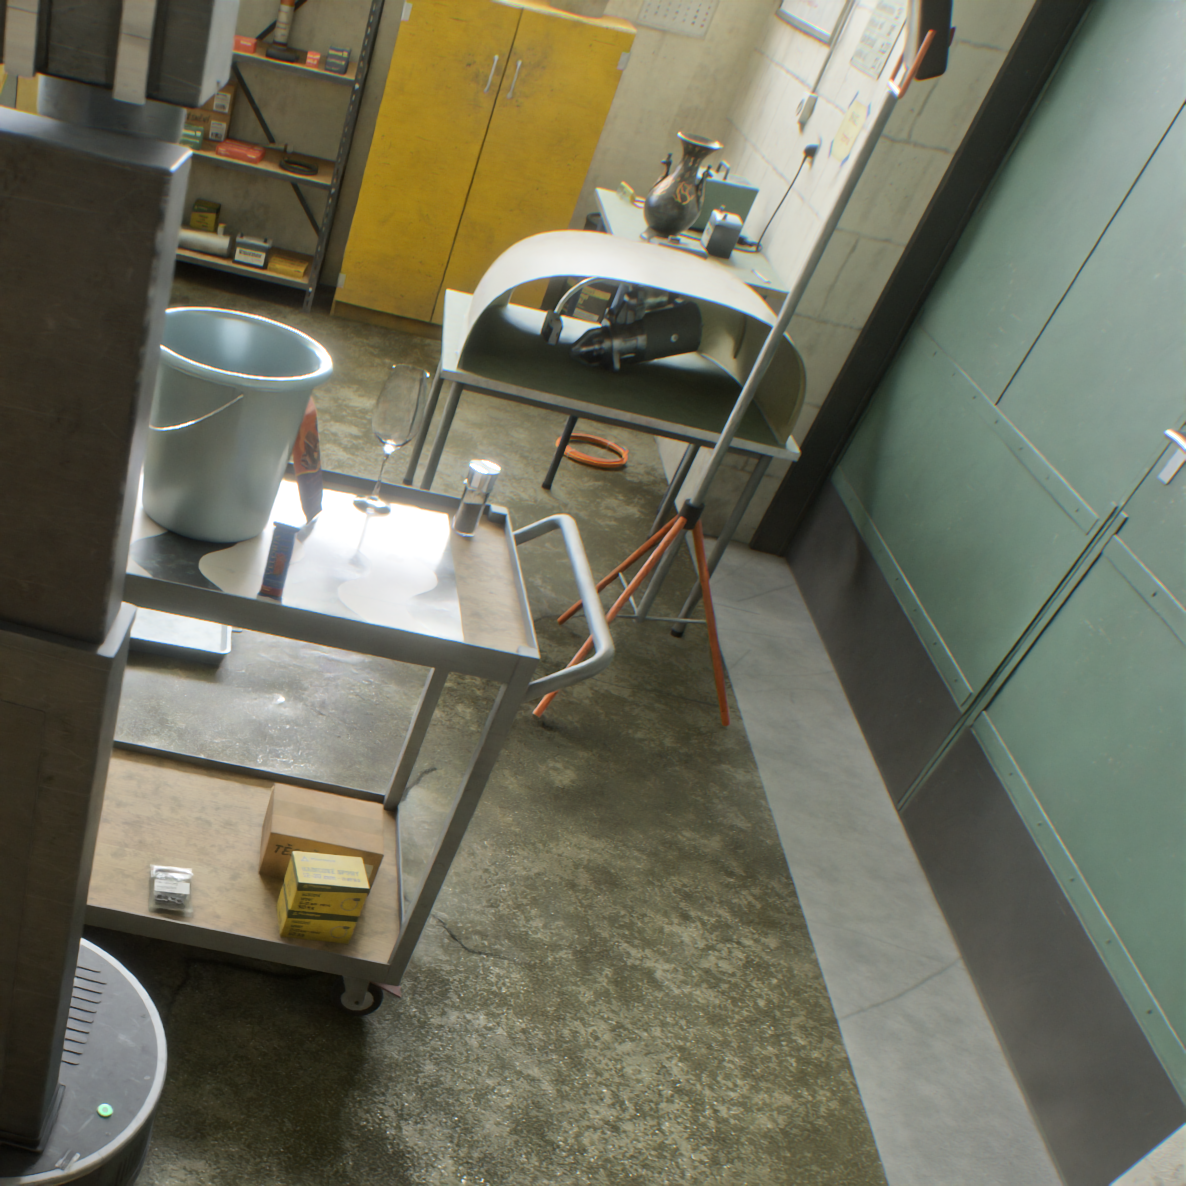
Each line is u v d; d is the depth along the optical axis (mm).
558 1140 2199
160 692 3056
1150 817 2322
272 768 2896
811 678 3697
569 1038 2394
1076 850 2499
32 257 958
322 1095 2185
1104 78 3093
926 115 3502
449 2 4718
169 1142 2056
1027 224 3283
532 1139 2191
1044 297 3116
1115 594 2575
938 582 3279
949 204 3596
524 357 3518
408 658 1775
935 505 3394
